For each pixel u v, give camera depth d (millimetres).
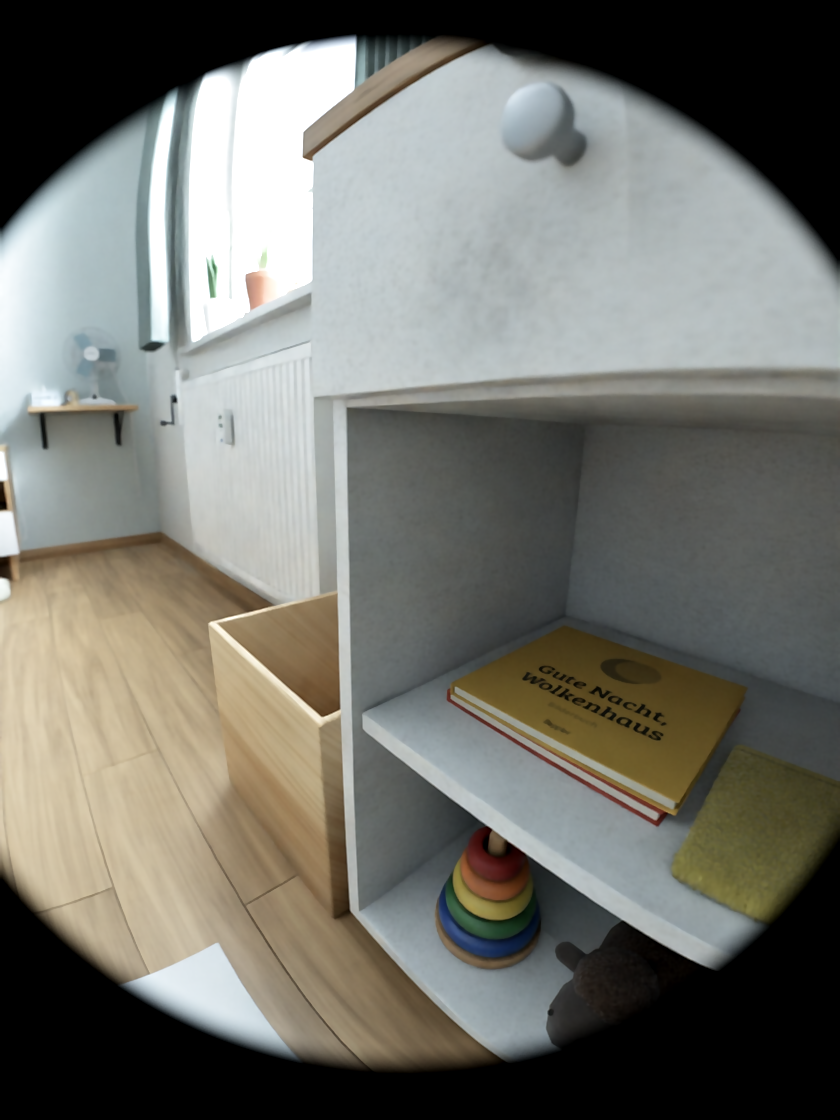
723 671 470
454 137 196
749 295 127
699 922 204
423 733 373
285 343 1114
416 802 488
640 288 152
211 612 1485
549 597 592
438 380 232
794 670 428
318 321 304
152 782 734
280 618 752
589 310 167
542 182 170
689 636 509
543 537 551
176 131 1581
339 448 344
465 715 398
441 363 228
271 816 615
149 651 1202
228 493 1313
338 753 469
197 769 775
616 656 458
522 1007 358
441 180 207
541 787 313
